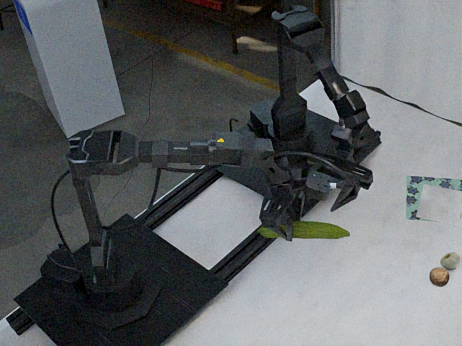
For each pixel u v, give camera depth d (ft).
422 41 5.710
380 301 4.431
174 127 10.617
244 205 5.344
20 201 9.531
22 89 12.188
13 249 8.734
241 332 4.353
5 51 13.620
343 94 4.409
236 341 4.299
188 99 11.236
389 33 5.952
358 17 6.089
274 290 4.614
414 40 5.749
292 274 4.714
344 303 4.455
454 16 5.248
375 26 6.021
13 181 9.934
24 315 4.466
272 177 3.685
